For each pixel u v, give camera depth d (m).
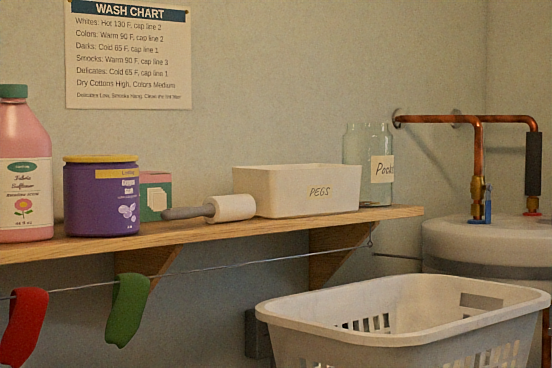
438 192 2.486
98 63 1.729
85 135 1.722
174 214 1.589
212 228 1.604
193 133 1.898
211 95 1.925
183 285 1.903
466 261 2.078
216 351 1.976
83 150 1.721
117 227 1.480
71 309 1.724
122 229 1.486
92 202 1.465
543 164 2.483
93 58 1.721
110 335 1.491
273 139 2.054
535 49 2.483
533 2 2.479
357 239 2.025
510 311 1.651
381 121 2.306
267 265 2.064
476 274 2.058
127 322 1.487
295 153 2.104
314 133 2.143
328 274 2.102
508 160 2.568
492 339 1.658
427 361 1.517
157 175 1.716
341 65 2.193
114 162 1.475
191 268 1.915
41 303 1.368
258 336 1.997
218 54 1.931
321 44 2.142
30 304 1.368
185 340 1.915
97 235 1.471
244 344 2.030
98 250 1.446
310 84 2.125
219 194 1.956
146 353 1.849
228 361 2.001
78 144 1.713
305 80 2.113
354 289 1.902
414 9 2.369
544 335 1.978
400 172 2.369
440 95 2.467
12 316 1.371
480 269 2.052
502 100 2.572
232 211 1.682
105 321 1.777
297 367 1.611
